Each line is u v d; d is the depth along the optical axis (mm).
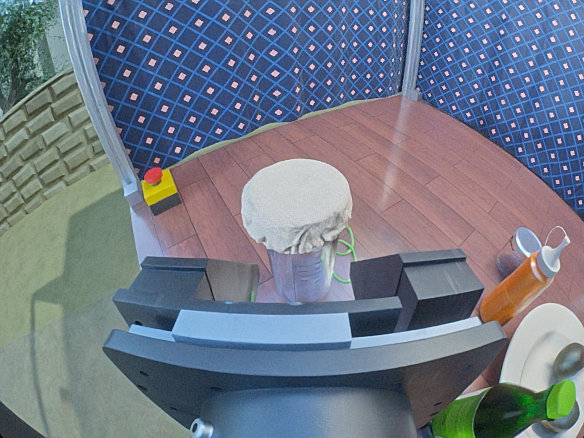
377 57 738
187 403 55
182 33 420
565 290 291
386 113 768
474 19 488
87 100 344
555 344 217
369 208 479
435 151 614
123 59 372
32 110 1203
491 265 368
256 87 624
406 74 826
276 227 210
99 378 775
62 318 958
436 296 60
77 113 1563
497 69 530
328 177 245
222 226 464
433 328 53
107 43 323
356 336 60
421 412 59
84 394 693
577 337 189
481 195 494
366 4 579
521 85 482
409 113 777
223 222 471
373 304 57
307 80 683
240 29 481
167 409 62
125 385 781
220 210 493
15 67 2282
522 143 572
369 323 57
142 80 431
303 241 214
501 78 533
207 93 559
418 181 529
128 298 59
